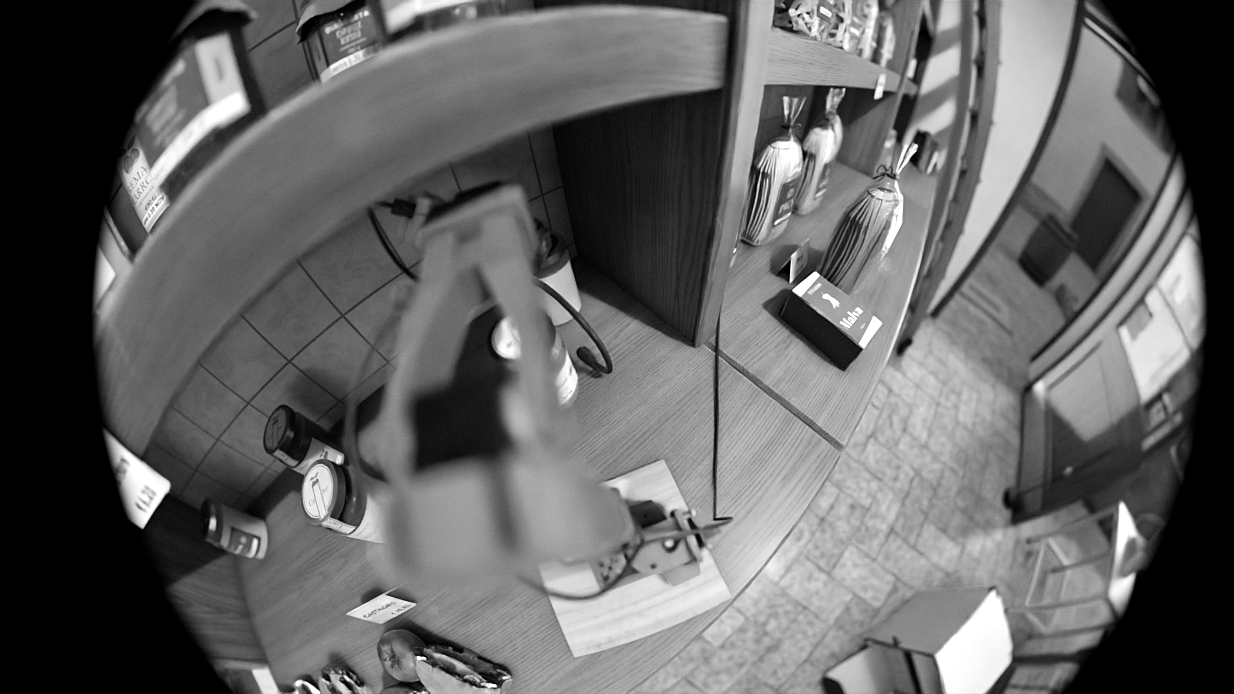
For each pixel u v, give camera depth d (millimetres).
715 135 197
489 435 62
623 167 293
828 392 343
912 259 517
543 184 386
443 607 188
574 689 151
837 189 694
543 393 70
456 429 62
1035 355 1215
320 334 246
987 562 622
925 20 496
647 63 121
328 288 235
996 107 663
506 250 111
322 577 164
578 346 394
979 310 1603
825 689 494
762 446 307
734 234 271
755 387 353
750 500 272
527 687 147
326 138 53
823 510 967
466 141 92
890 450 1085
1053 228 1460
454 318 105
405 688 95
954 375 1286
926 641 372
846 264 378
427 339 87
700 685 585
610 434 321
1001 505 770
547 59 91
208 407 118
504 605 201
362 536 176
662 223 301
